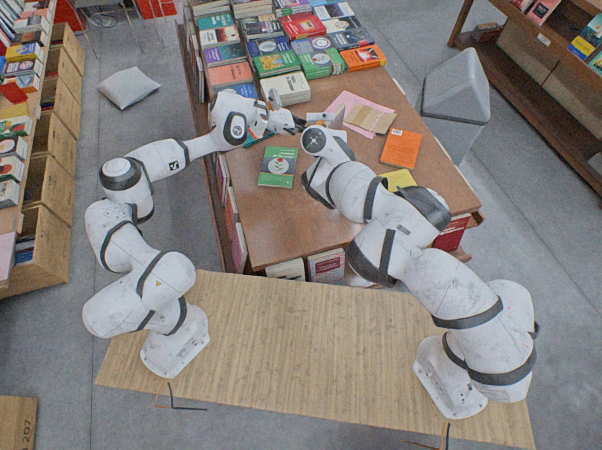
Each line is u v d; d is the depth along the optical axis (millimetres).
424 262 564
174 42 3430
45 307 1996
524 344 628
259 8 1878
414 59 3190
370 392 935
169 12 3682
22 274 1855
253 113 1101
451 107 1830
